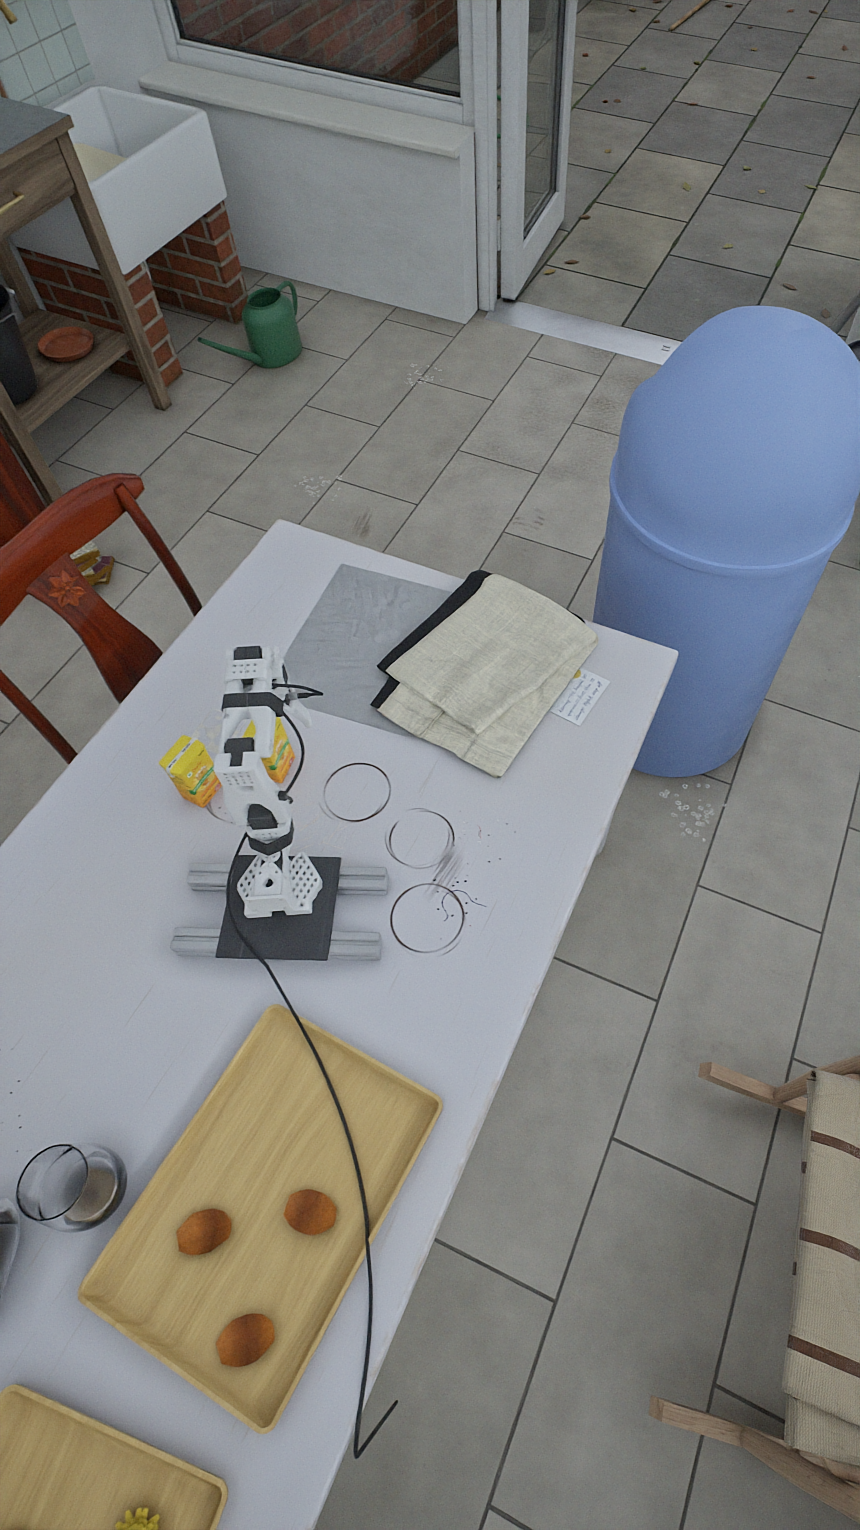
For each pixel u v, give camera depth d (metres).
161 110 2.720
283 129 2.890
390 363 3.054
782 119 4.225
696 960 1.849
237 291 3.113
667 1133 1.655
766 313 1.357
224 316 3.171
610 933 1.881
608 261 3.462
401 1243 0.933
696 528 1.432
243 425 2.849
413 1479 1.368
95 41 2.749
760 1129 1.661
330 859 1.148
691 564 1.490
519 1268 1.528
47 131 2.144
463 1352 1.459
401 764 1.277
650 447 1.408
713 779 2.104
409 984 1.093
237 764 0.945
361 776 1.265
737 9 5.039
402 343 3.124
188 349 3.088
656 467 1.410
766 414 1.299
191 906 1.148
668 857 1.985
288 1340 0.883
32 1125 0.995
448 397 2.946
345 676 1.366
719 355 1.327
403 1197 0.958
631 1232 1.561
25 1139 0.987
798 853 1.994
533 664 1.353
